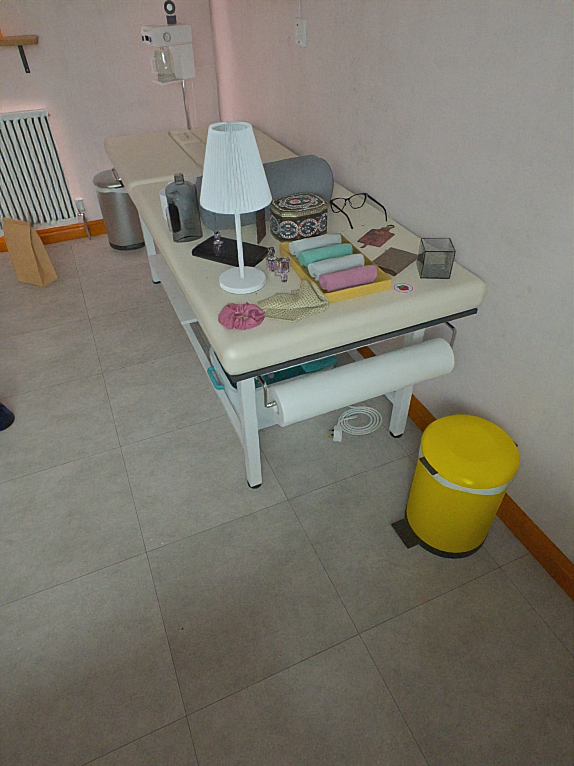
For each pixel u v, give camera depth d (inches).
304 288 47.44
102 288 104.29
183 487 65.07
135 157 83.78
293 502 63.00
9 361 86.02
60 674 48.40
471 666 48.28
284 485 65.02
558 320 45.68
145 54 106.42
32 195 110.68
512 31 41.96
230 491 64.45
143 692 47.09
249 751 43.47
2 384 81.42
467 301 50.89
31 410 76.63
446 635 50.49
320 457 68.50
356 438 71.04
